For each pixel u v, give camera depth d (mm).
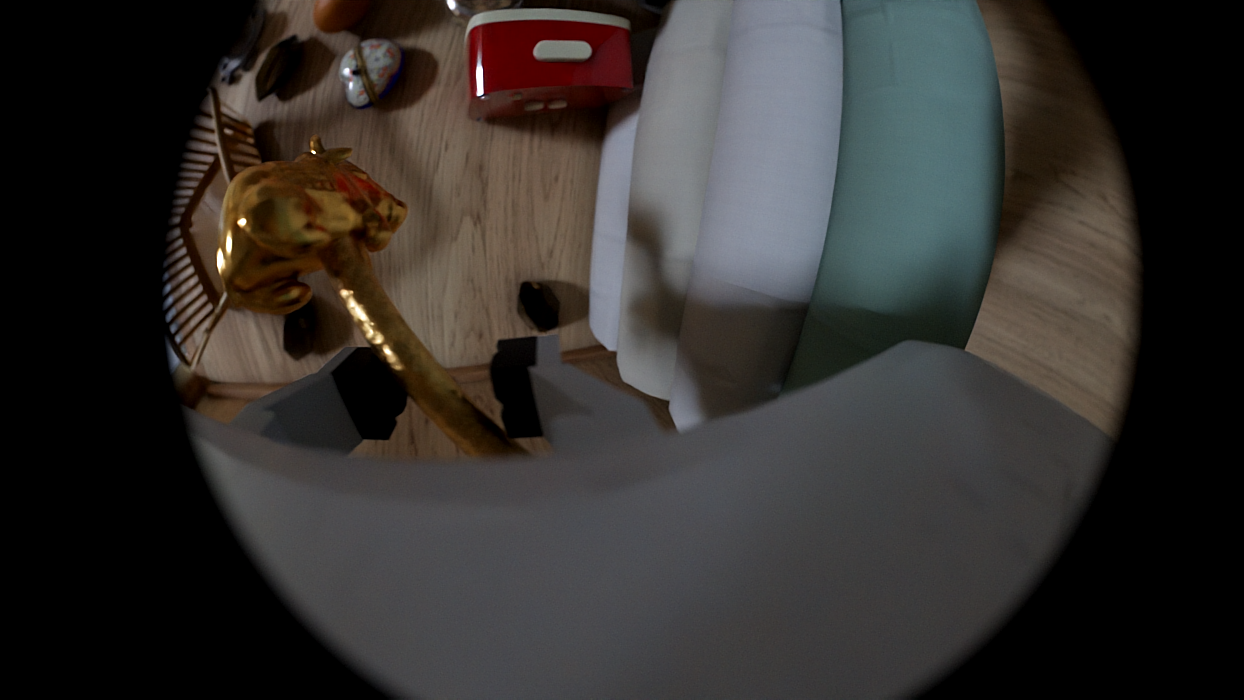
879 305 77
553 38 126
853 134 82
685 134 150
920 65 50
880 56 62
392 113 139
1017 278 160
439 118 165
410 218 178
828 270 99
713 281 135
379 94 117
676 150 156
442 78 153
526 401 52
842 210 91
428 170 175
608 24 139
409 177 167
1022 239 150
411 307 197
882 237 76
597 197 254
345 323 159
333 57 82
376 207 57
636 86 196
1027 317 148
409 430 159
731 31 117
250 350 84
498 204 220
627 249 204
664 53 151
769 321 124
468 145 188
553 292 277
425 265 197
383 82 114
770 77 102
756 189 116
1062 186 86
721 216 130
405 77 133
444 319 219
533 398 52
